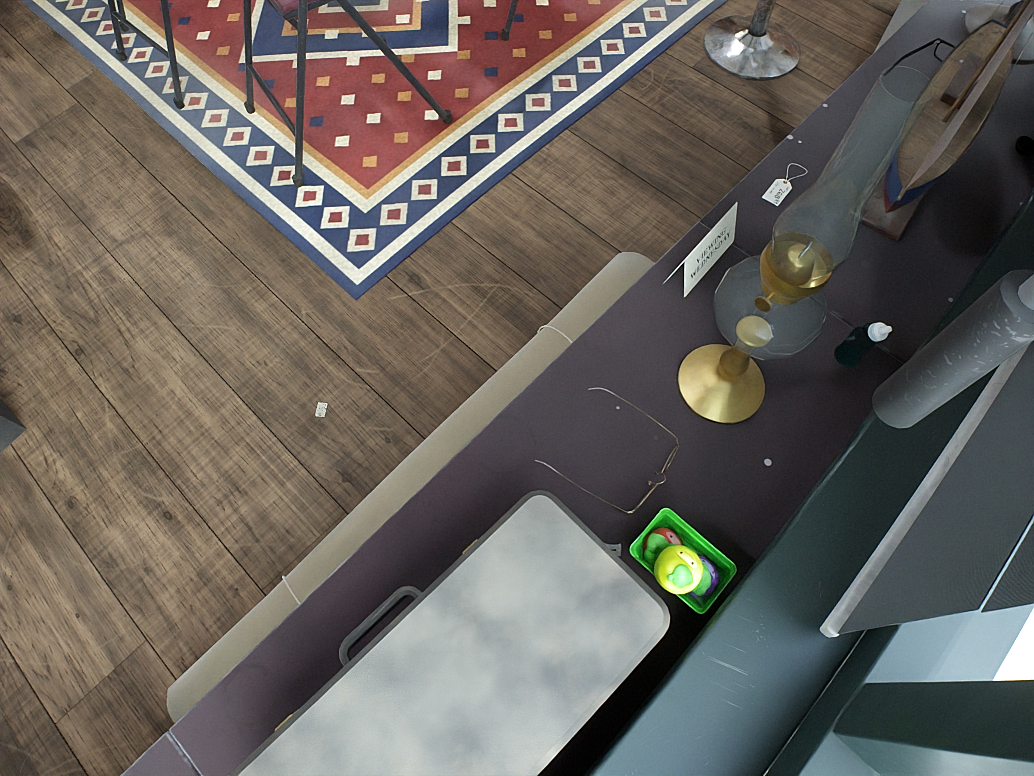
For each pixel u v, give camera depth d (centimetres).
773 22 196.8
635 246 162.6
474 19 200.5
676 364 92.6
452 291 157.8
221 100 187.5
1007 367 75.8
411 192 170.5
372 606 79.2
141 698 120.0
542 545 66.3
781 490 84.5
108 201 172.7
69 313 157.4
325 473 138.7
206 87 190.1
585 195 169.9
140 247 165.6
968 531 53.7
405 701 60.2
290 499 136.4
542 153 176.4
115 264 163.5
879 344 93.6
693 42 195.4
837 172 107.5
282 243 165.1
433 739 58.8
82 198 173.4
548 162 175.0
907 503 71.0
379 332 153.3
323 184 172.5
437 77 189.4
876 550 68.4
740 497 84.2
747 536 82.0
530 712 59.6
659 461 86.5
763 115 181.7
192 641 124.4
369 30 144.3
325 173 174.2
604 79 187.9
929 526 63.0
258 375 149.0
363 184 172.2
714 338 94.3
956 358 25.0
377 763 58.0
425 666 61.5
